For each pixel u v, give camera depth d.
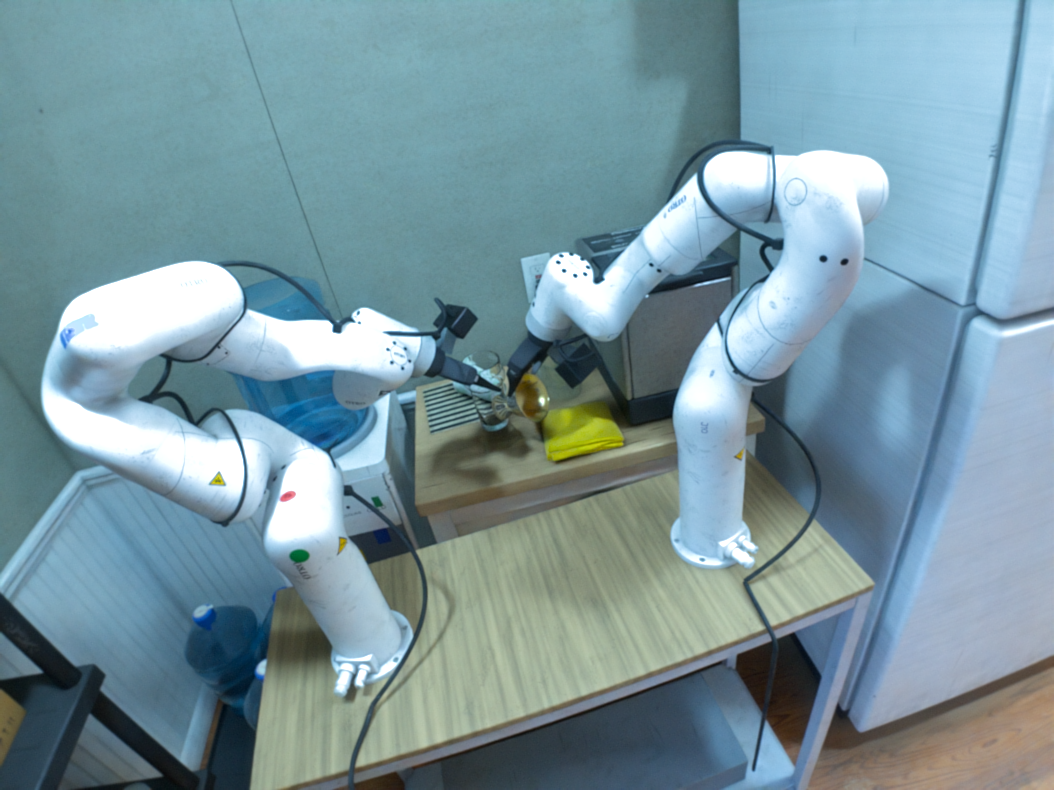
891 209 0.831
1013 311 0.673
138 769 1.331
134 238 1.161
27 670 1.099
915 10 0.677
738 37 1.159
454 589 0.908
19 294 1.169
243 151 1.117
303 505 0.658
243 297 0.637
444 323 0.918
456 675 0.777
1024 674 1.370
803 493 1.331
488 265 1.333
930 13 0.656
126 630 1.446
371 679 0.780
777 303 0.614
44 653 0.767
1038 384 0.753
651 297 0.991
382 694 0.749
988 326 0.707
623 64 1.155
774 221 0.716
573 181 1.265
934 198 0.741
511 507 1.114
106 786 1.031
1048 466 0.860
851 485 1.118
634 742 1.226
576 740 1.253
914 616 1.020
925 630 1.060
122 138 1.060
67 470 1.387
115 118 1.039
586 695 0.724
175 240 1.180
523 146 1.209
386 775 1.482
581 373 0.932
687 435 0.748
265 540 0.645
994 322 0.707
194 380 1.351
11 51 0.941
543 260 1.344
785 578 0.815
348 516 1.127
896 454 0.955
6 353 1.229
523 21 1.084
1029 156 0.582
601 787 1.157
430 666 0.795
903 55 0.721
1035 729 1.250
